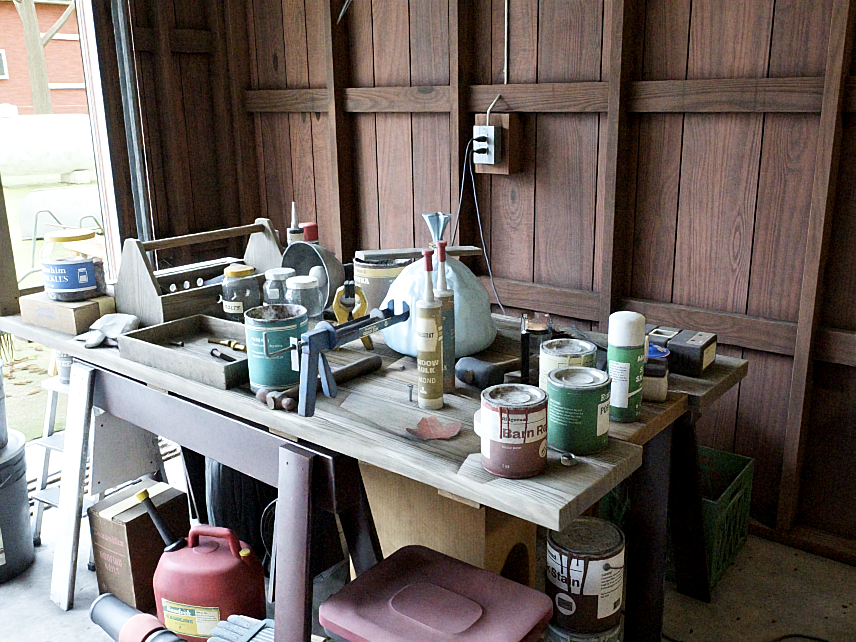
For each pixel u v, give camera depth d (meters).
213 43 3.510
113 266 3.379
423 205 3.139
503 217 2.914
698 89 2.336
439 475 1.351
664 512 1.872
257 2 3.469
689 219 2.486
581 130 2.647
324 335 1.528
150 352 1.868
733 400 2.524
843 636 2.021
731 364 1.832
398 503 1.837
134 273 2.114
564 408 1.373
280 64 3.464
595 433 1.381
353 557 1.761
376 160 3.239
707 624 2.075
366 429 1.510
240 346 1.950
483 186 2.939
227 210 3.706
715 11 2.304
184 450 2.581
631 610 1.931
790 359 2.385
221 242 3.715
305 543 1.550
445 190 3.055
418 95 2.977
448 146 3.001
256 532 2.405
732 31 2.287
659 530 1.881
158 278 2.289
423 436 1.467
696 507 2.055
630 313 1.509
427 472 1.367
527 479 1.305
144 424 1.971
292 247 2.278
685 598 2.182
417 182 3.132
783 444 2.454
